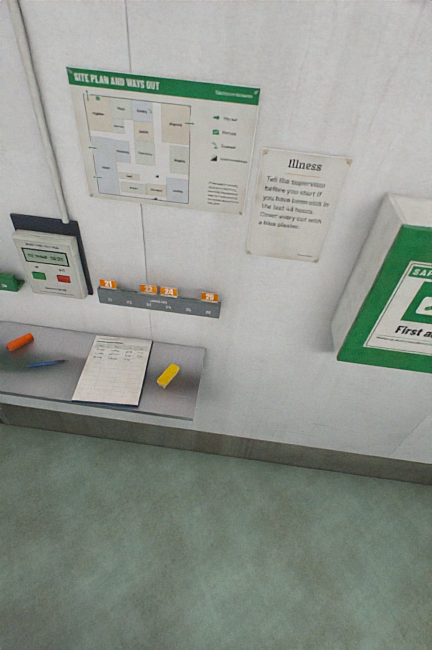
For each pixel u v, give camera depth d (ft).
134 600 4.966
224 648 4.685
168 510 5.811
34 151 2.977
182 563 5.313
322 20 2.197
